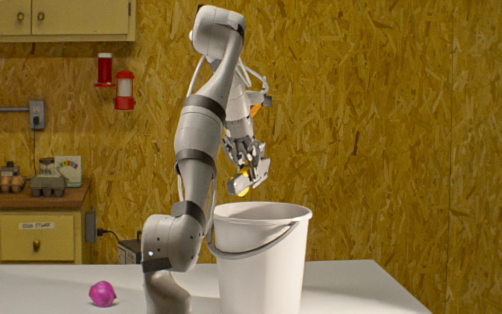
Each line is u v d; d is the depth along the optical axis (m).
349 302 2.571
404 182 4.444
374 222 4.444
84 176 4.253
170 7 4.232
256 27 4.290
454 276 4.521
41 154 4.220
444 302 4.527
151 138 4.276
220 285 2.407
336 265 3.010
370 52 4.366
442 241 4.496
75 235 3.692
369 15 4.350
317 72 4.344
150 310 1.728
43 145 4.217
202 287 2.720
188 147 1.776
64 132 4.224
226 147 2.387
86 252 4.010
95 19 3.876
